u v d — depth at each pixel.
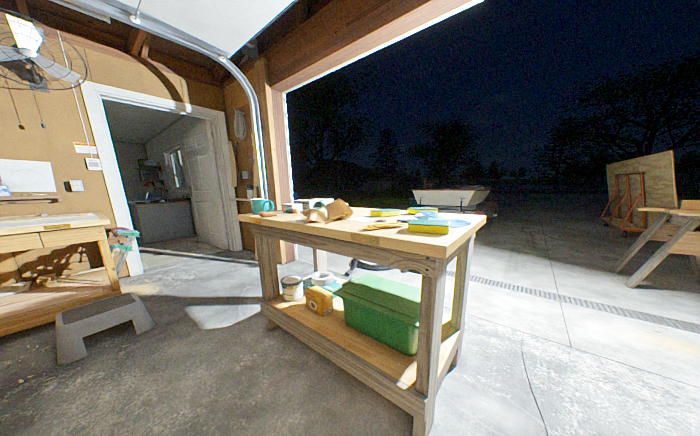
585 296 1.494
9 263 1.515
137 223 3.272
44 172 1.577
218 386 0.875
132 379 0.915
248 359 1.008
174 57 2.101
